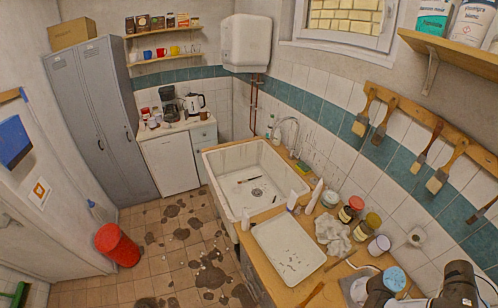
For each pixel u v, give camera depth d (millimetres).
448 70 250
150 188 1685
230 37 903
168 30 1077
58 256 636
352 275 521
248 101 1624
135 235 1419
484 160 202
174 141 1475
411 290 415
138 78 1344
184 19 1119
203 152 1137
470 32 118
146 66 1315
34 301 449
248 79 1495
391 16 370
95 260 856
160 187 1702
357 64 559
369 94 519
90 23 659
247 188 1223
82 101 852
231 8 1303
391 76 447
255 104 1484
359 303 411
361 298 408
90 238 899
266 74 1204
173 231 1533
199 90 1756
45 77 548
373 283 385
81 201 933
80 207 897
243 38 886
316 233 688
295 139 1024
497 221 169
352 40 586
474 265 214
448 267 184
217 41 1492
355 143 696
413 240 450
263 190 1216
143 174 1542
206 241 1495
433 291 342
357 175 724
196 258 1348
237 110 1963
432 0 157
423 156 380
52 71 574
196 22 1177
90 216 1006
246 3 1102
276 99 1186
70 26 530
